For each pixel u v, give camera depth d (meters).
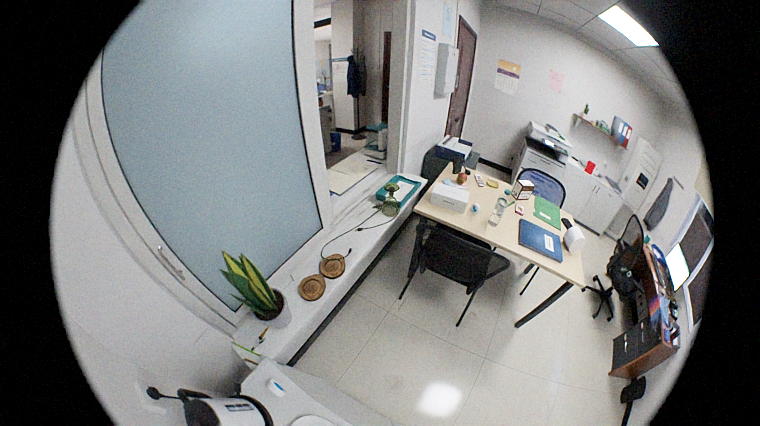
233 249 0.575
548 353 1.083
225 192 0.483
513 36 1.561
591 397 0.636
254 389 0.404
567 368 0.939
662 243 0.745
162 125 0.236
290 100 0.536
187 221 0.395
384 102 3.395
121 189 0.181
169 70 0.175
